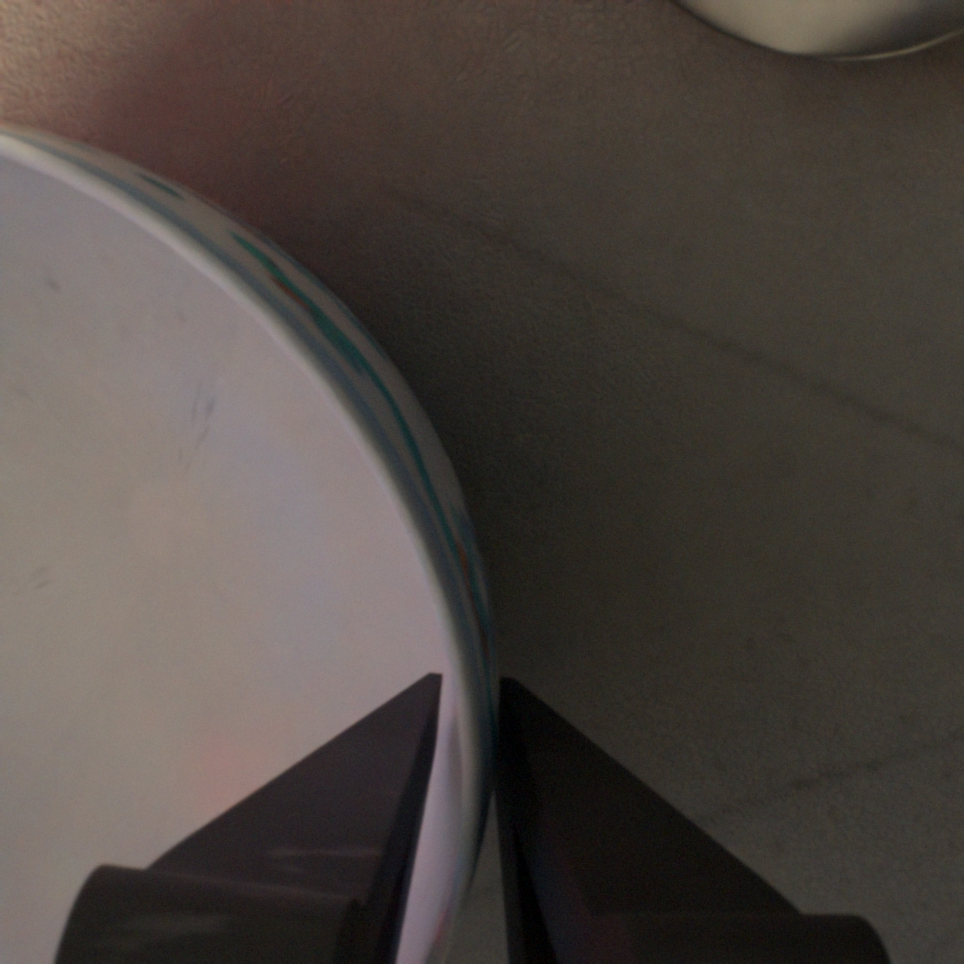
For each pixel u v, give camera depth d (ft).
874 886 0.717
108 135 0.710
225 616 0.729
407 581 0.664
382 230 0.687
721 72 0.625
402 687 0.674
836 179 0.625
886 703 0.688
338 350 0.508
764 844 0.727
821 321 0.644
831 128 0.620
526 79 0.648
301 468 0.688
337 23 0.664
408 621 0.668
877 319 0.638
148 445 0.714
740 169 0.635
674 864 0.482
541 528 0.709
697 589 0.697
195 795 0.735
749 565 0.686
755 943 0.401
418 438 0.531
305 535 0.701
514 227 0.669
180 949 0.385
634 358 0.672
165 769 0.743
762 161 0.631
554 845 0.497
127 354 0.695
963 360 0.633
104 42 0.697
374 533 0.675
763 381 0.659
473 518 0.718
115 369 0.701
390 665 0.682
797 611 0.687
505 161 0.661
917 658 0.678
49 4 0.699
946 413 0.641
